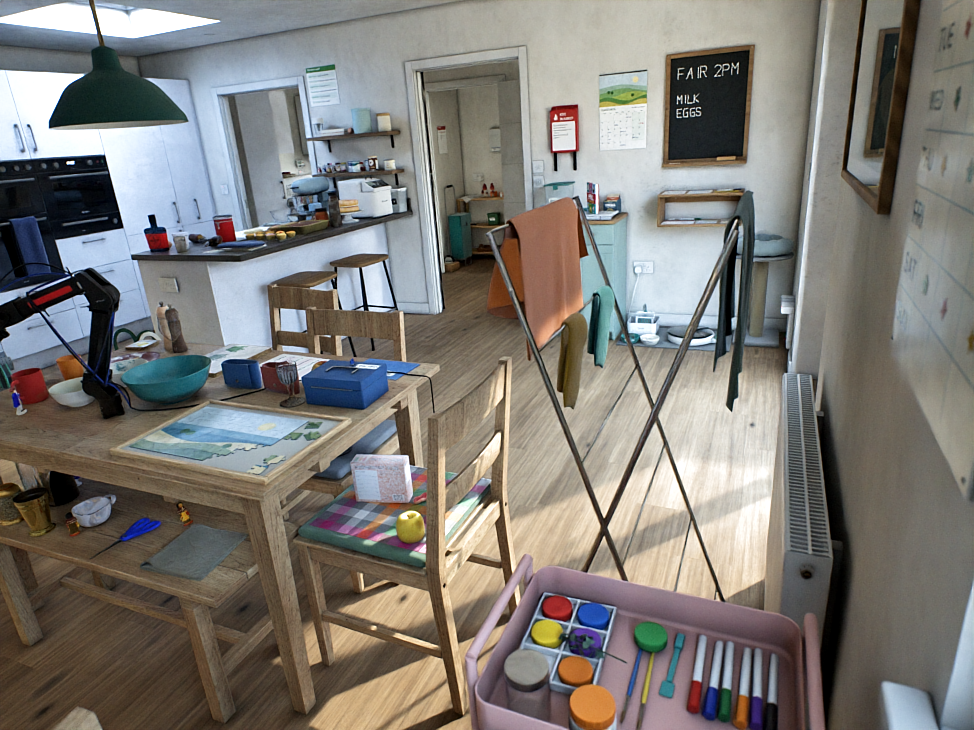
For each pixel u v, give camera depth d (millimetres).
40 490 1887
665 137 4371
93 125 1869
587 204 4531
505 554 1958
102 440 1734
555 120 4603
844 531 1180
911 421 743
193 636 1641
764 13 3921
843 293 1497
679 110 4287
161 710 1787
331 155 5517
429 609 2094
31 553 2565
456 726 1671
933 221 695
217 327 3957
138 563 1694
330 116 5393
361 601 2155
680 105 4274
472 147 7787
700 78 4173
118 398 1888
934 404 632
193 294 3945
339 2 4387
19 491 1943
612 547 1308
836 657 1151
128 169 5388
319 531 1727
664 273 4700
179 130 5817
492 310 1330
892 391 861
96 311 1808
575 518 2524
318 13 4693
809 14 3832
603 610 1023
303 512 2709
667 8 4122
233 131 5976
